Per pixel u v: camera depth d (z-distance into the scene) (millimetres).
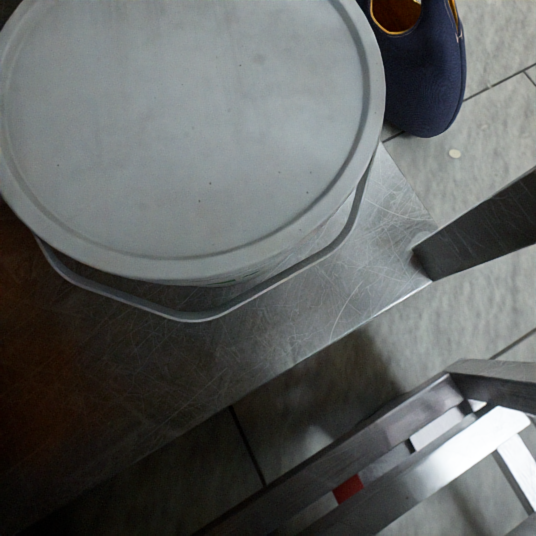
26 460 379
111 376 405
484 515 525
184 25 308
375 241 458
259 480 531
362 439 417
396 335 596
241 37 305
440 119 607
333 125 282
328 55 302
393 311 607
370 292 439
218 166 270
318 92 291
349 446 414
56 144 272
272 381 571
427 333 598
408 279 444
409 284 443
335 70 298
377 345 591
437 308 610
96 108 282
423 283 443
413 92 598
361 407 563
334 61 300
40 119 278
